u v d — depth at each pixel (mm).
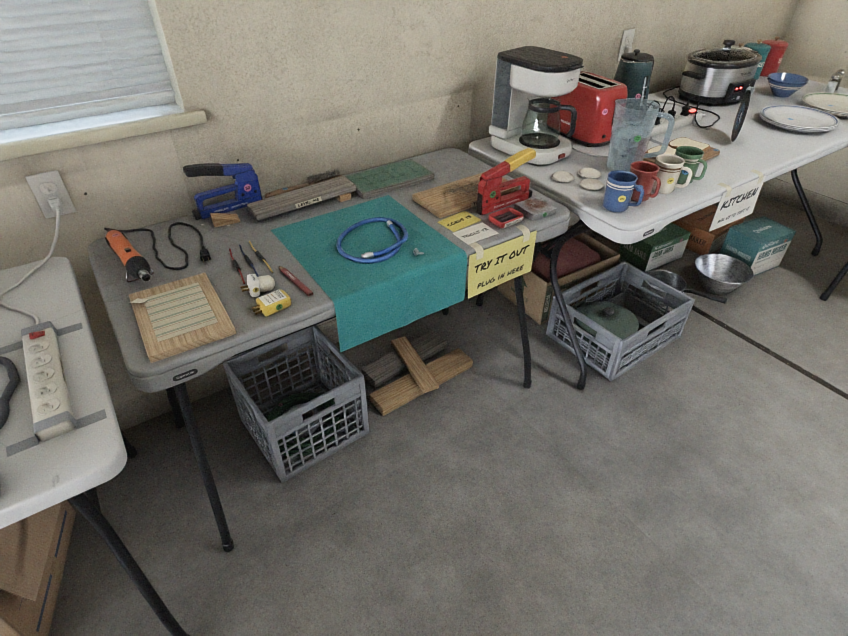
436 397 1985
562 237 1858
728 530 1580
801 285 2533
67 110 1333
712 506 1640
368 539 1557
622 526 1589
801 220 3015
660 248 2564
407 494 1671
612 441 1829
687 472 1734
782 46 2520
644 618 1392
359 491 1679
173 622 1267
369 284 1271
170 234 1448
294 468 1717
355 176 1699
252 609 1409
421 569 1489
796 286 2527
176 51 1365
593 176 1716
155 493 1676
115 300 1227
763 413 1926
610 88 1844
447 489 1684
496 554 1522
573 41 2078
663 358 2147
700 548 1538
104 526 1103
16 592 1173
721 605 1418
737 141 1969
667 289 2196
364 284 1272
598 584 1458
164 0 1297
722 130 2056
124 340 1120
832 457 1781
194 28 1361
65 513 1558
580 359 1963
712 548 1538
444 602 1422
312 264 1341
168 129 1428
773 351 2187
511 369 2099
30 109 1305
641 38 2279
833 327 2296
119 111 1446
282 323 1172
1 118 1272
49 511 1345
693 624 1382
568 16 2001
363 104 1726
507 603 1420
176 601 1426
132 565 1164
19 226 1377
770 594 1441
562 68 1622
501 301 2440
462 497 1663
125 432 1862
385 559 1511
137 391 1820
